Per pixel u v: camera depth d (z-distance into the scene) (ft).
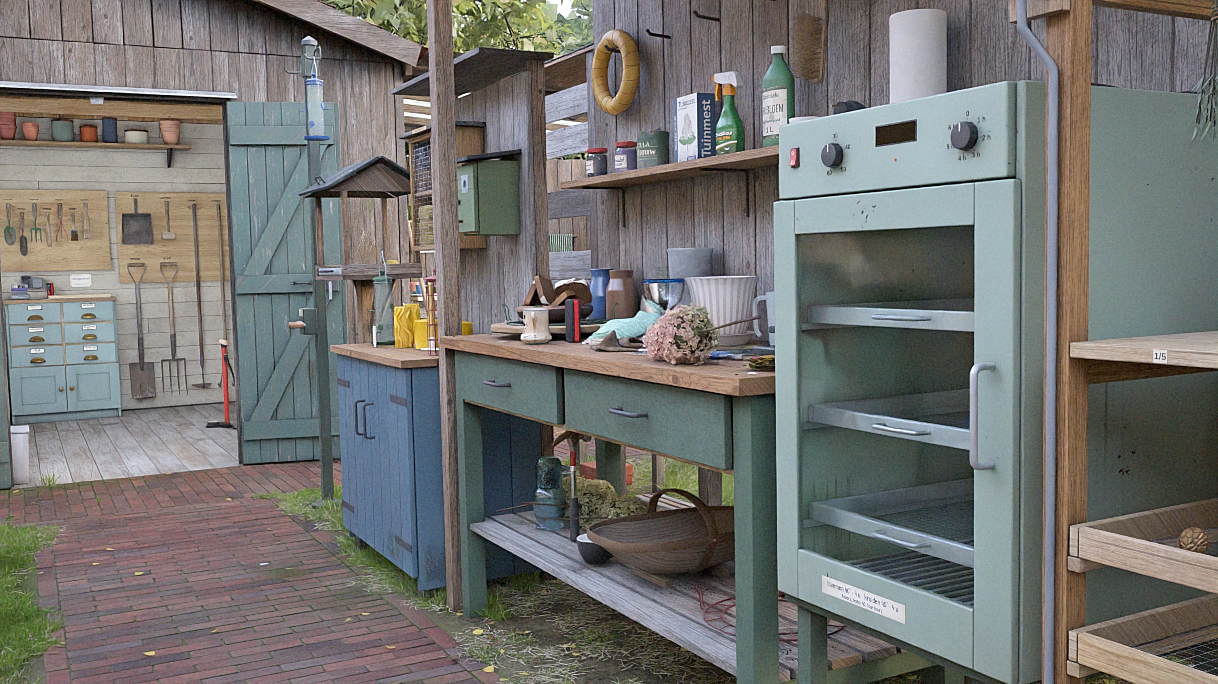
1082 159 4.667
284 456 20.561
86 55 18.916
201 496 17.748
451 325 11.327
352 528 13.887
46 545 14.689
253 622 11.331
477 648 10.356
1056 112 4.646
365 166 14.233
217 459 21.198
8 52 18.365
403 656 10.254
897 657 7.499
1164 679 4.375
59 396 27.109
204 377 29.939
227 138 20.039
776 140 8.766
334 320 20.584
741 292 9.090
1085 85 4.651
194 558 13.913
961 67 7.514
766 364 6.978
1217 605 5.188
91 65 18.961
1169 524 4.987
